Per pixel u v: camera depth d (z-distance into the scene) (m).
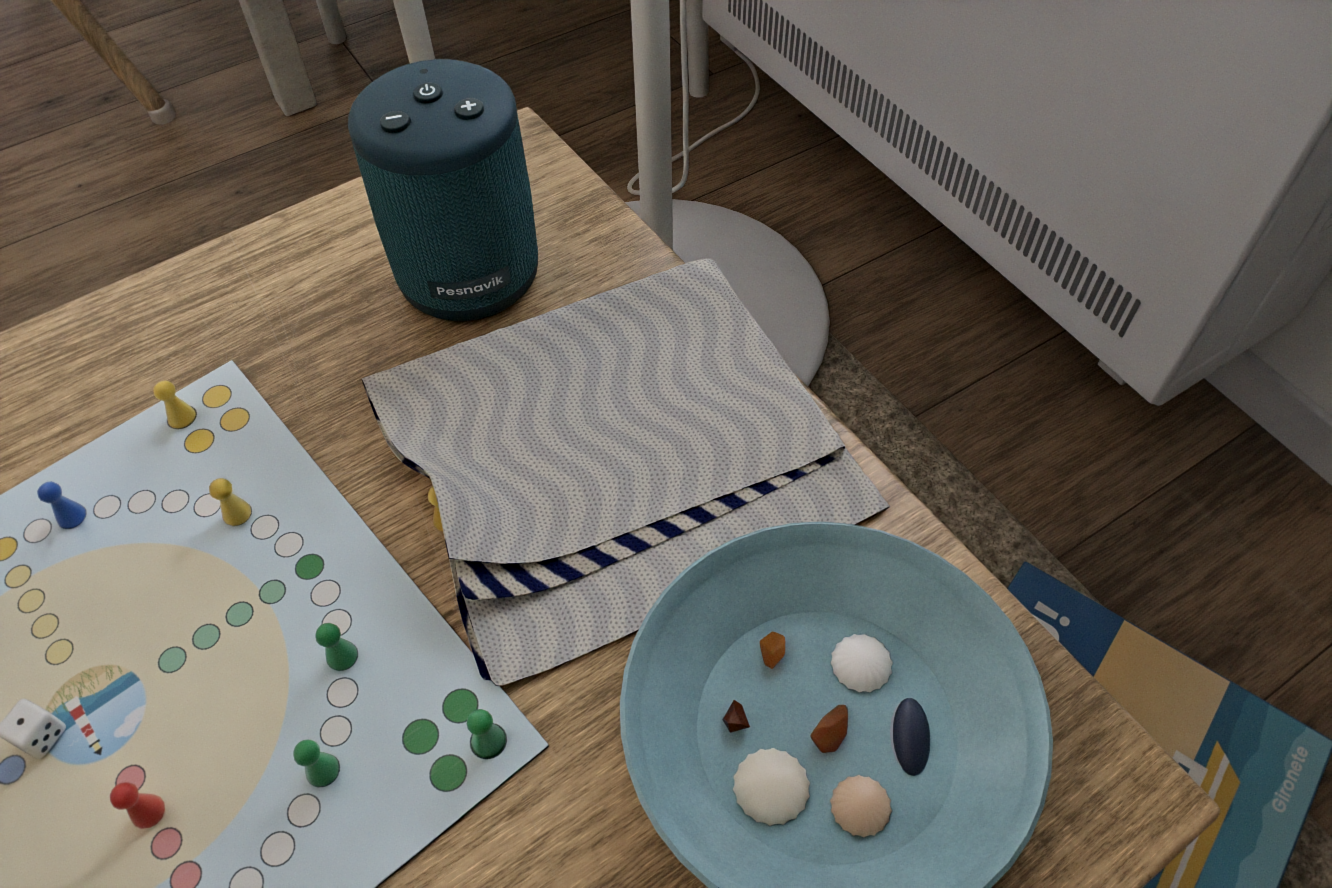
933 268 1.153
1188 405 1.034
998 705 0.377
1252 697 0.813
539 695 0.402
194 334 0.516
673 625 0.394
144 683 0.404
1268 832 0.751
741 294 1.076
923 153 0.971
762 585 0.411
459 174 0.440
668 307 0.514
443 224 0.459
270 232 0.560
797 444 0.464
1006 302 1.121
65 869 0.362
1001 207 0.912
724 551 0.404
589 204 0.569
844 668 0.396
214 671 0.407
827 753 0.381
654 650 0.386
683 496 0.450
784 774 0.370
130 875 0.361
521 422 0.475
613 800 0.377
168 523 0.448
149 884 0.359
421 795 0.377
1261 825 0.754
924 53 0.907
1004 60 0.829
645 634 0.384
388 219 0.466
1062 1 0.752
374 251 0.550
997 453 1.003
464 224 0.462
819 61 1.046
